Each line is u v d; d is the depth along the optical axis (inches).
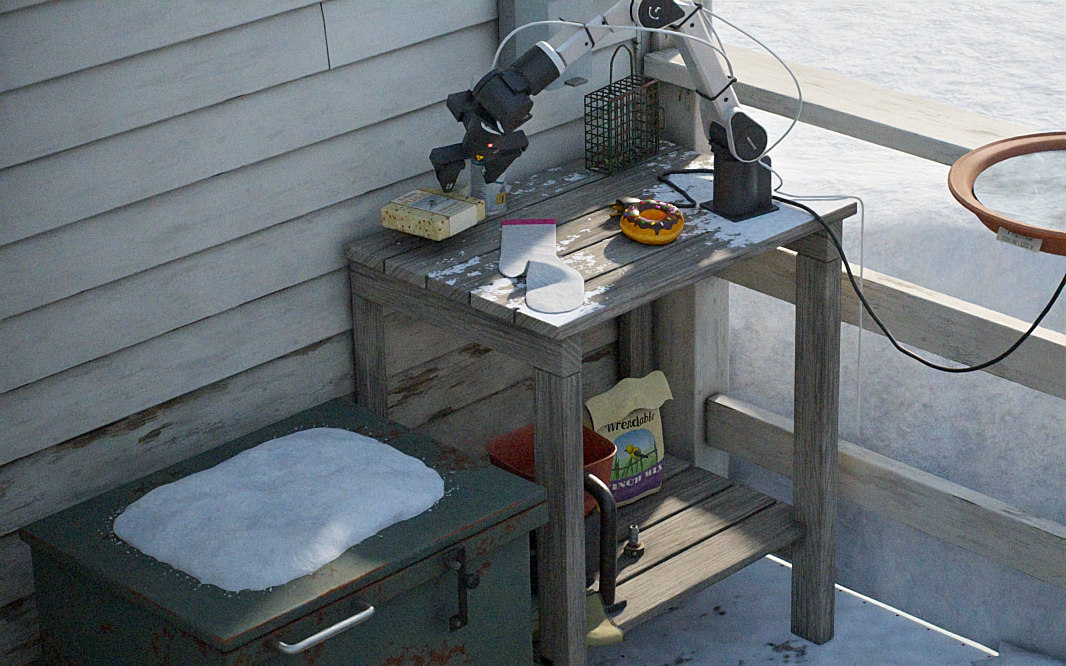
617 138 170.34
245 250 156.12
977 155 150.08
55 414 148.91
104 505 146.52
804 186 169.09
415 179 164.90
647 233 159.55
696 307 180.87
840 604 182.37
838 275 168.08
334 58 156.93
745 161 162.50
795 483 174.45
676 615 181.07
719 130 163.10
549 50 154.33
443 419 172.29
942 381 180.96
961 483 178.01
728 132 161.51
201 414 156.83
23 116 142.26
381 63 160.23
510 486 148.46
